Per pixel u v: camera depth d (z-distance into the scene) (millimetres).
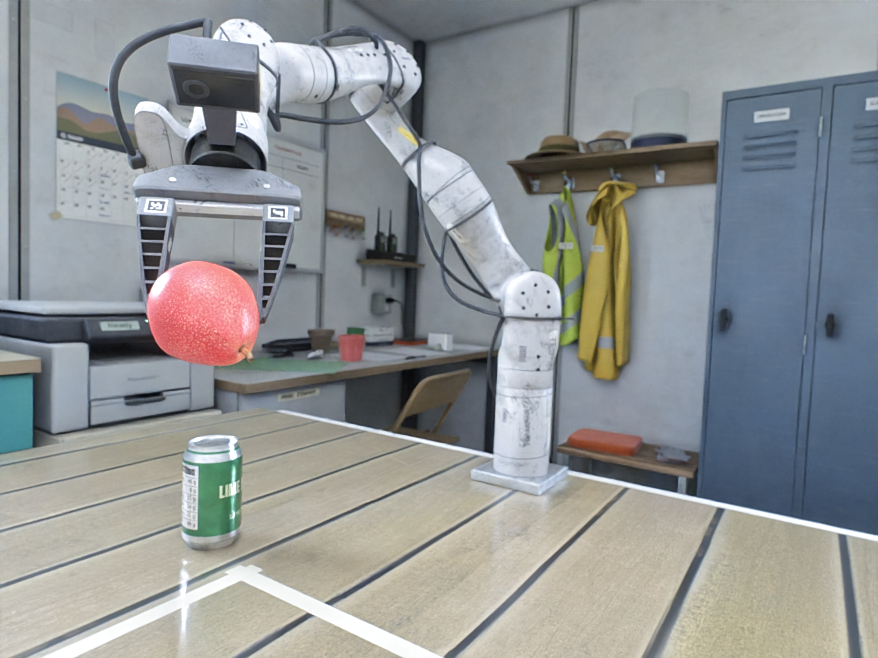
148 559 634
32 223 1669
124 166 1876
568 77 2712
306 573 616
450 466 1015
